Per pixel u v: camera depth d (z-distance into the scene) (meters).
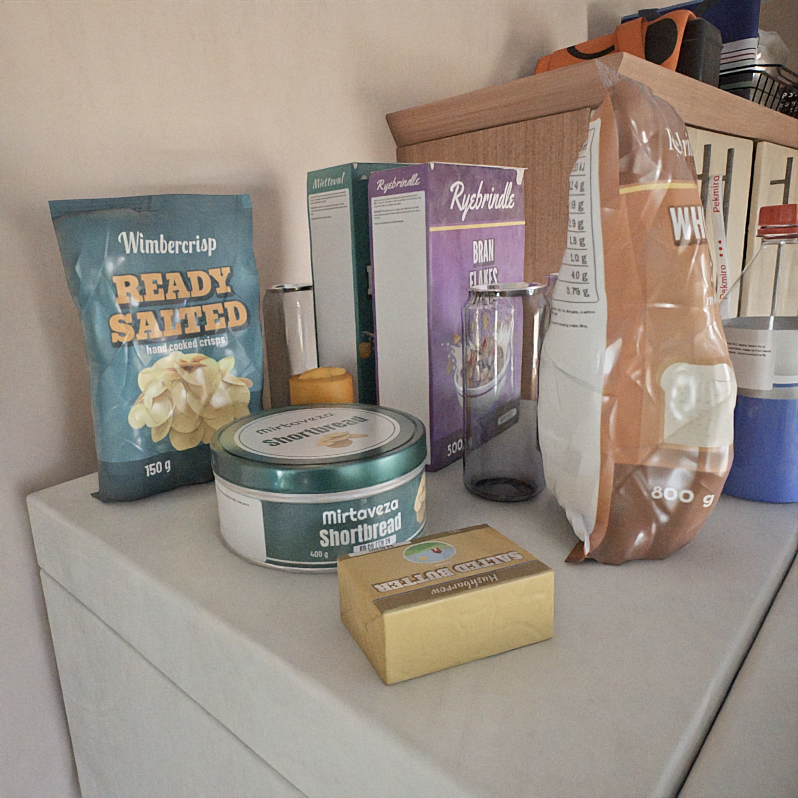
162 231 0.533
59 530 0.537
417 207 0.512
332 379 0.578
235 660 0.355
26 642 0.666
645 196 0.339
